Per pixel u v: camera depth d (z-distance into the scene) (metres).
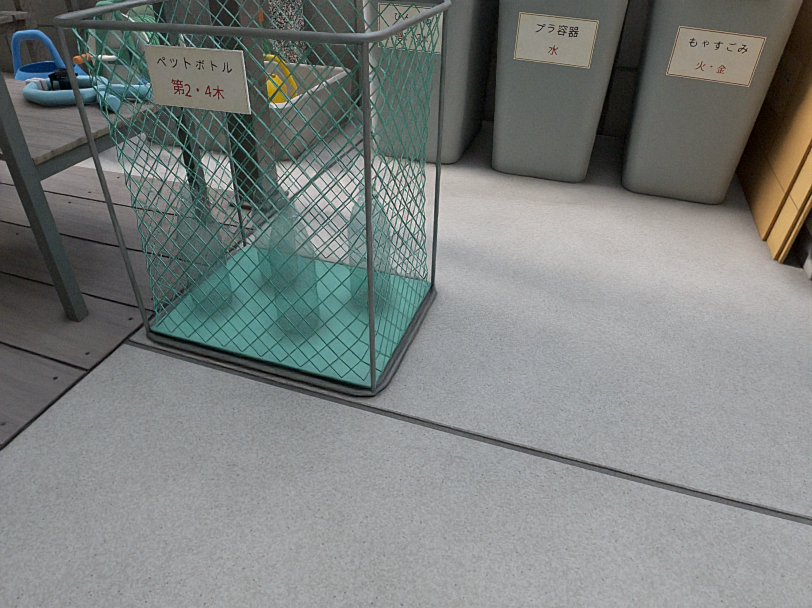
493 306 0.959
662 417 0.753
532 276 1.038
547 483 0.665
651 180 1.317
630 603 0.546
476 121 1.603
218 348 0.843
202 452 0.696
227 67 0.567
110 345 0.853
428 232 1.171
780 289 1.014
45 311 0.921
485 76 1.574
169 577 0.563
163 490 0.649
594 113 1.282
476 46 1.376
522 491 0.656
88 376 0.804
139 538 0.598
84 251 1.084
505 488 0.659
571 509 0.636
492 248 1.120
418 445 0.711
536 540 0.604
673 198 1.326
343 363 0.815
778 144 1.199
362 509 0.634
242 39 1.034
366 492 0.653
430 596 0.553
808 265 1.050
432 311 0.945
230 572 0.569
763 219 1.184
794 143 1.108
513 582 0.565
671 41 1.135
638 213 1.260
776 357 0.856
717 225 1.219
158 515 0.622
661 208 1.283
